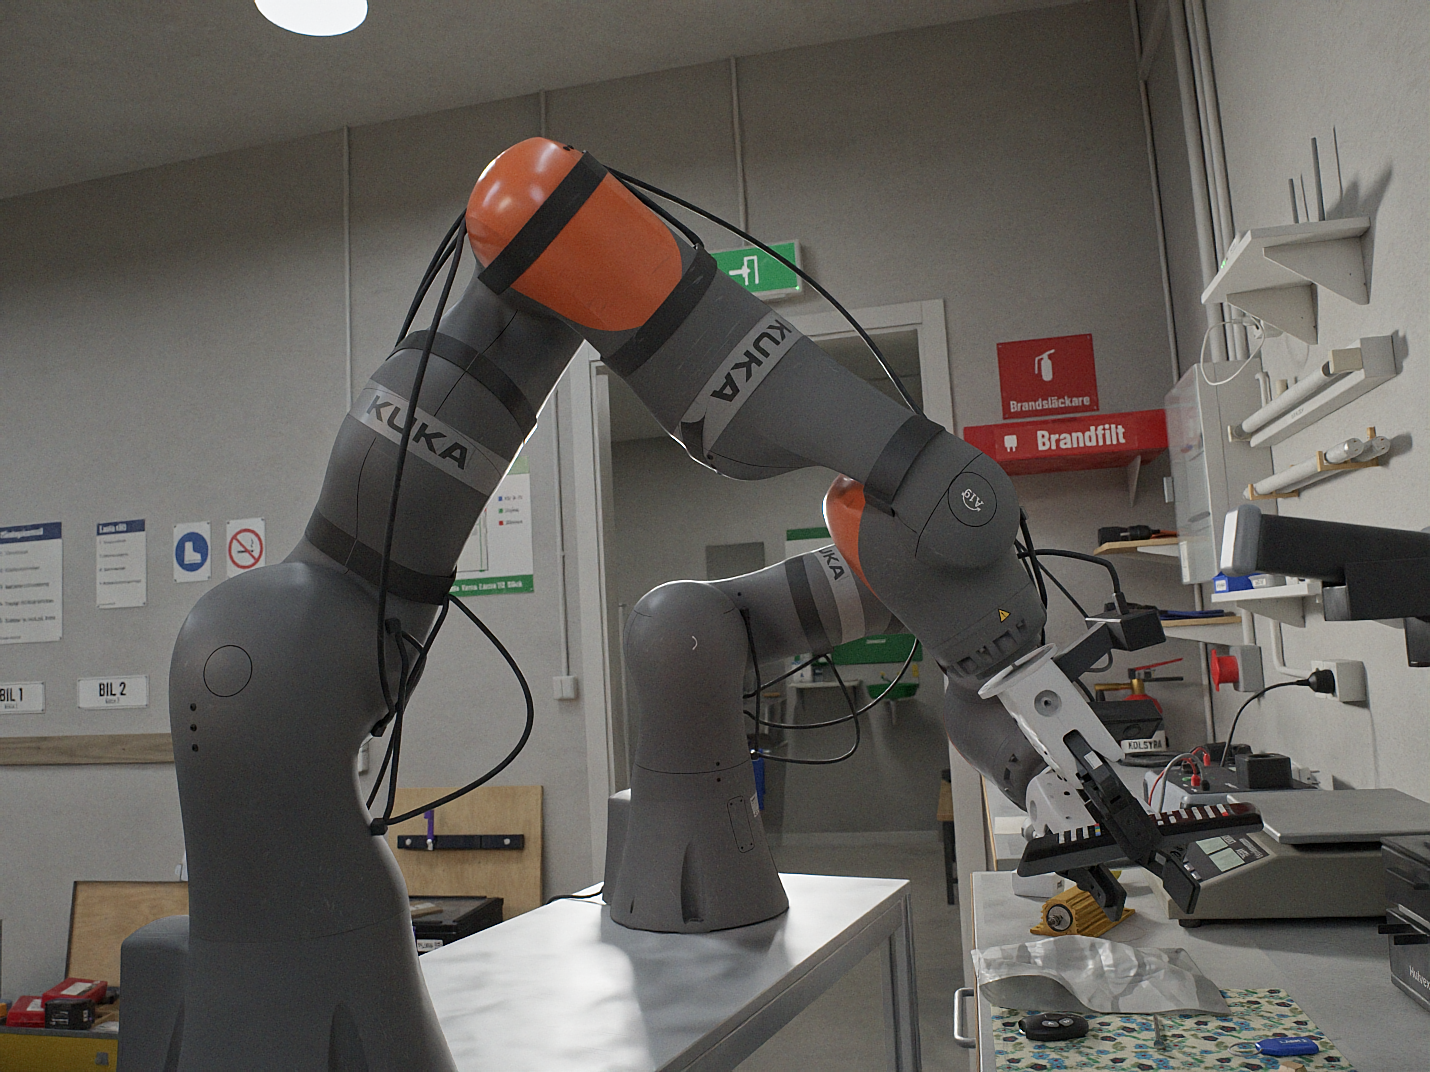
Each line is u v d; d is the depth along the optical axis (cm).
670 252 82.4
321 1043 77.0
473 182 340.1
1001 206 302.6
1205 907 111.9
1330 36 160.0
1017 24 305.7
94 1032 273.3
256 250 356.3
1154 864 95.4
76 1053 273.9
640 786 140.5
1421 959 84.0
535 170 79.6
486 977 118.2
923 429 82.1
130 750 349.3
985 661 84.9
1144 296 292.0
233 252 358.3
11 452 372.8
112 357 366.1
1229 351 227.3
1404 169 139.3
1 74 302.3
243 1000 77.0
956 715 113.7
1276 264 168.2
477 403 84.2
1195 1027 85.4
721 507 653.5
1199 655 281.5
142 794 349.4
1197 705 280.6
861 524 86.0
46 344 373.1
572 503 323.8
